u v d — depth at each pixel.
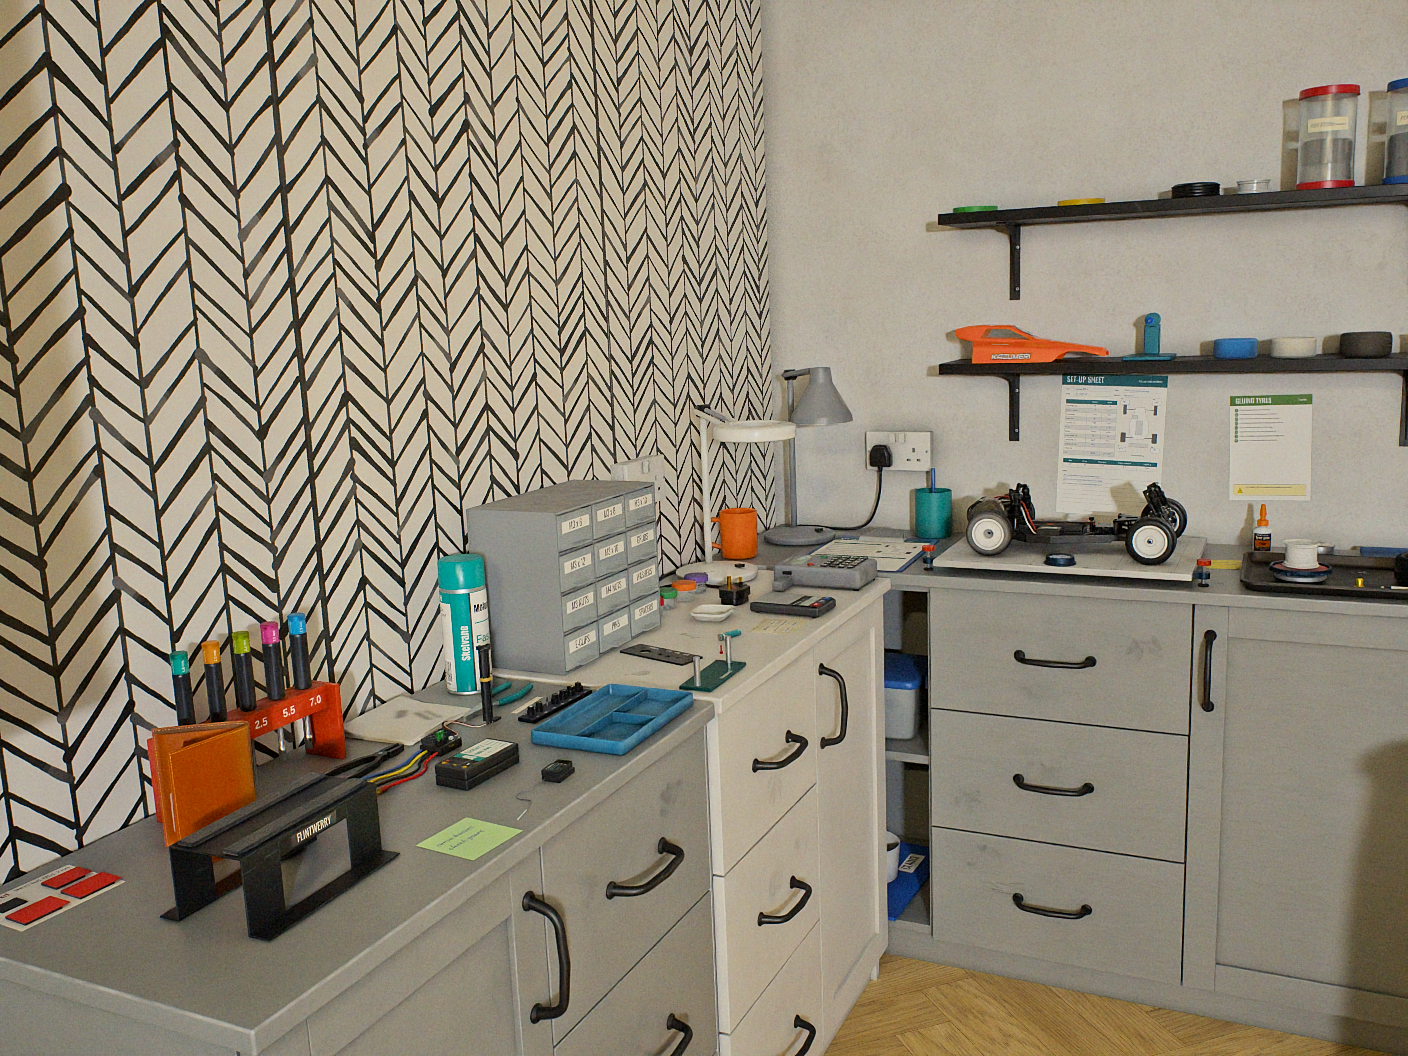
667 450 2.443
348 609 1.642
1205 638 2.154
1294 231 2.379
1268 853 2.184
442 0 1.763
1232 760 2.182
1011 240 2.606
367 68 1.631
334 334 1.597
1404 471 2.371
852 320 2.789
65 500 1.260
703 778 1.662
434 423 1.788
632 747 1.491
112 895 1.167
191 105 1.380
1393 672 2.046
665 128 2.378
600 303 2.189
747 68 2.704
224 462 1.443
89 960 1.049
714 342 2.614
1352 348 2.252
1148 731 2.233
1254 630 2.120
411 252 1.726
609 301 2.217
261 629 1.416
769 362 2.884
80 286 1.265
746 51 2.696
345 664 1.642
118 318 1.307
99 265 1.284
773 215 2.825
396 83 1.683
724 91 2.605
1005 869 2.393
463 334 1.840
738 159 2.683
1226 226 2.428
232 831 1.119
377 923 1.093
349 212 1.612
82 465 1.276
